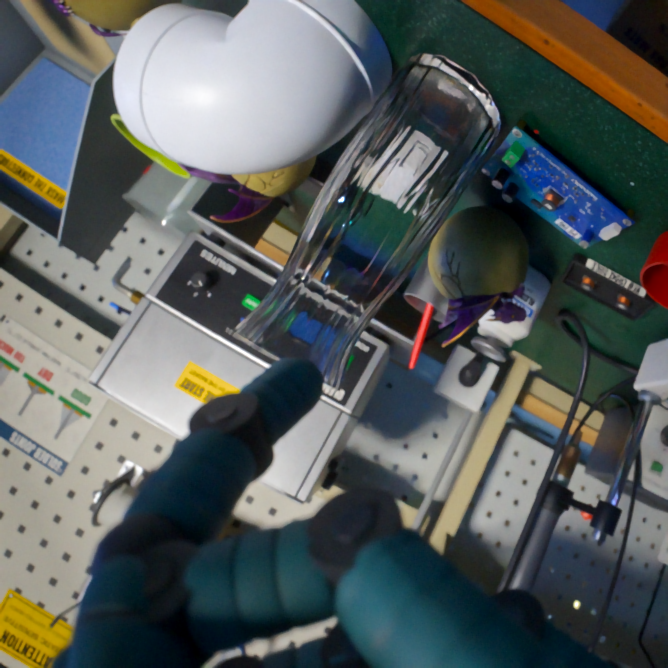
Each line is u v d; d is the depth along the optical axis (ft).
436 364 3.043
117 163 1.813
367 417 2.733
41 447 2.008
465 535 2.765
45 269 2.311
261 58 0.881
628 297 1.564
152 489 0.285
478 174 1.361
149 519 0.265
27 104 1.882
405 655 0.217
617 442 2.553
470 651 0.213
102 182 1.780
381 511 0.283
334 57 0.954
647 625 2.995
